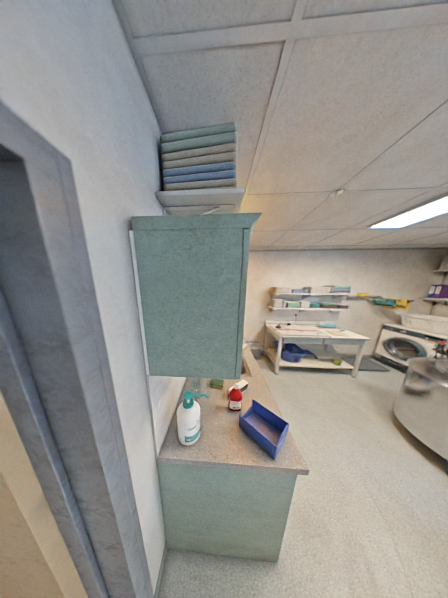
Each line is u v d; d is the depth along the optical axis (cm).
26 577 41.6
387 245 200.9
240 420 65.7
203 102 45.8
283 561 67.3
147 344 43.5
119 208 32.9
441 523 78.4
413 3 29.7
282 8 30.3
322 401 161.7
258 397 85.1
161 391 57.4
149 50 35.6
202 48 35.3
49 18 19.0
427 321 195.9
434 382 104.6
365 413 146.6
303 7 30.1
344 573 64.6
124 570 37.8
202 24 32.2
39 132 18.2
